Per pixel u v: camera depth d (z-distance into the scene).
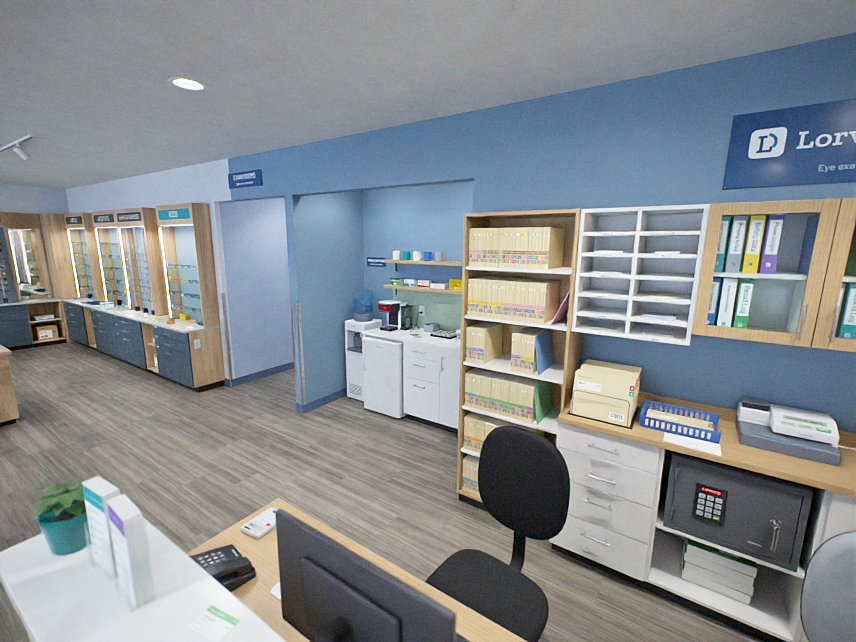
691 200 2.121
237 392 4.917
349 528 2.597
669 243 2.193
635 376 2.174
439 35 1.743
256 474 3.191
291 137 3.457
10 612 2.016
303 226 4.038
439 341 3.866
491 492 1.779
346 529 2.588
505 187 2.675
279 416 4.250
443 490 3.002
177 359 4.936
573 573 2.262
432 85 2.291
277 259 5.450
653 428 2.060
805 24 1.656
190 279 5.204
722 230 1.835
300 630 0.973
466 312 2.626
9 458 3.416
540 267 2.292
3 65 2.117
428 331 4.247
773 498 1.751
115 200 6.160
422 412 4.005
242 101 2.587
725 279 1.857
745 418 2.030
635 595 2.128
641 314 2.168
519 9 1.548
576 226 2.121
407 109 2.703
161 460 3.389
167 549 1.015
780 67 1.861
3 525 2.621
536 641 1.431
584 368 2.319
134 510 0.839
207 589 0.900
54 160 4.623
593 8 1.540
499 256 2.422
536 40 1.780
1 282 6.615
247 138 3.510
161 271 5.540
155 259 5.462
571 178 2.435
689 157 2.098
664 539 2.383
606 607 2.056
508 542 2.488
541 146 2.505
